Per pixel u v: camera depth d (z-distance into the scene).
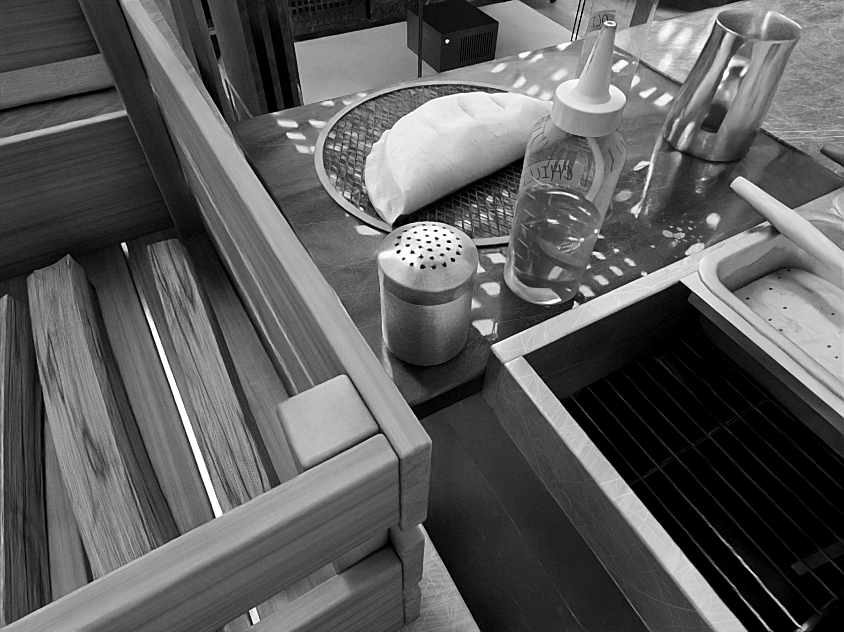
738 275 0.467
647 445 0.943
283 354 0.268
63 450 0.278
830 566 0.818
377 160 0.561
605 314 0.398
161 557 0.107
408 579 0.202
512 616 0.574
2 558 0.247
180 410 0.342
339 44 2.231
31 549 0.265
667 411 0.989
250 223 0.187
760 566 0.816
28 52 0.317
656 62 0.746
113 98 0.674
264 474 0.278
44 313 0.338
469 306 0.380
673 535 0.843
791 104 0.677
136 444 0.296
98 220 0.406
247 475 0.277
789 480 0.907
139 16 0.278
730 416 0.986
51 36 0.318
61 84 0.652
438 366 0.406
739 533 0.847
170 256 0.385
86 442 0.277
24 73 0.625
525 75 0.719
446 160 0.516
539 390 0.352
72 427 0.284
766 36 0.564
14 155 0.349
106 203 0.401
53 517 0.288
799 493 0.893
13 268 0.397
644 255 0.492
